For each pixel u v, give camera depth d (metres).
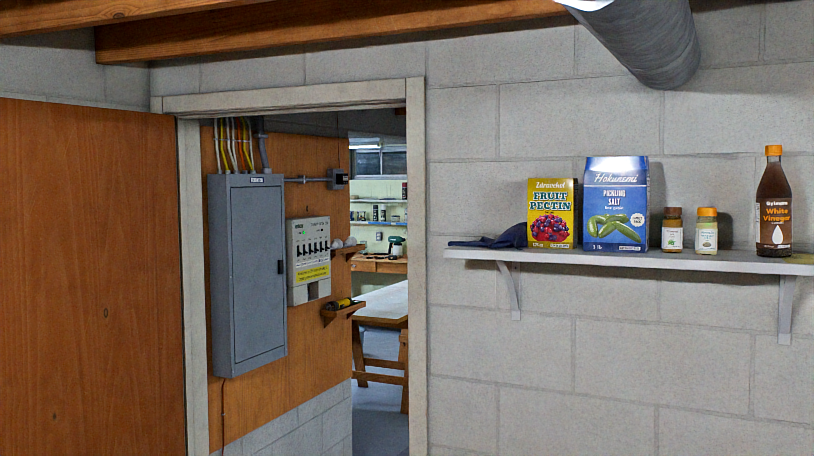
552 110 1.726
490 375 1.849
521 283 1.793
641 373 1.675
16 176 1.777
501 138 1.789
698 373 1.618
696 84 1.577
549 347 1.772
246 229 2.633
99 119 2.003
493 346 1.839
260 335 2.729
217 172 2.587
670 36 1.075
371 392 5.564
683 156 1.600
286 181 2.972
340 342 3.477
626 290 1.677
